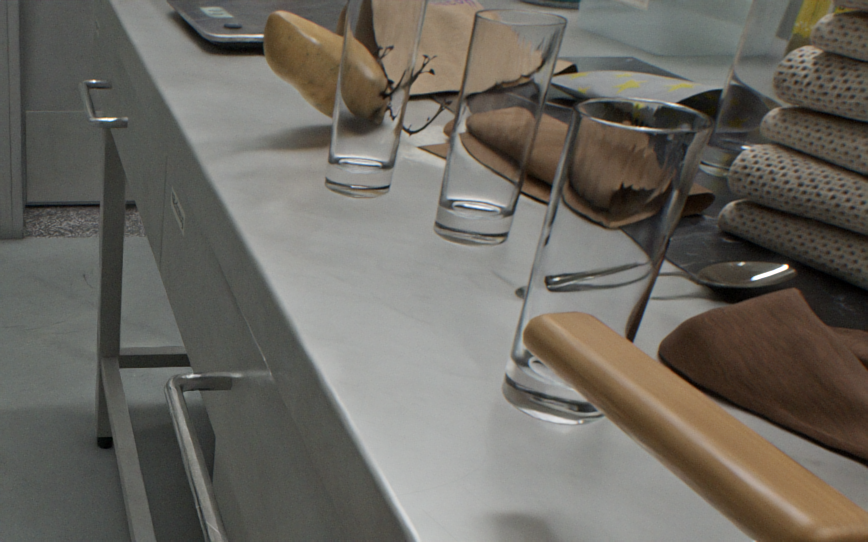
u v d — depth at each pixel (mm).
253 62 924
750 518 246
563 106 794
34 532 1726
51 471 1883
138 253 2801
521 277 508
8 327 2397
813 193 501
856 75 484
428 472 358
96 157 3033
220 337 650
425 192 618
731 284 495
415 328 456
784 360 393
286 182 631
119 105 1195
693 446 265
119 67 1184
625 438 379
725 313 411
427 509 339
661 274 485
